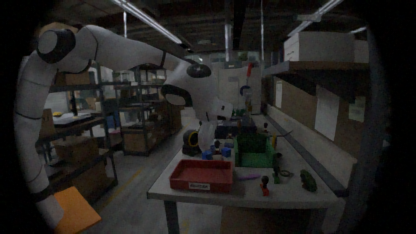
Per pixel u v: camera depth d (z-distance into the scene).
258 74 1.889
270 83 1.988
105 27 5.251
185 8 4.786
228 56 4.291
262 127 1.451
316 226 0.562
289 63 0.490
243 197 0.570
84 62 0.529
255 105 1.965
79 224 0.516
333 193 0.539
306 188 0.573
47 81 0.473
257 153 0.908
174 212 0.658
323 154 0.729
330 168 0.663
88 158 1.797
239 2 3.277
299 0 4.205
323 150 0.730
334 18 4.363
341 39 0.479
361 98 0.518
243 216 1.345
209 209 1.699
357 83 0.538
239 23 4.577
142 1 3.899
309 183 0.566
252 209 1.420
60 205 0.602
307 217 1.256
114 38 0.471
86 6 4.285
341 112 0.646
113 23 5.250
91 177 1.827
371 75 0.438
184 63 0.555
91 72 6.817
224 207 1.467
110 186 2.029
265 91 2.295
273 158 0.749
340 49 0.486
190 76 0.446
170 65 0.579
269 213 1.354
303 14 3.233
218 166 0.764
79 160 1.703
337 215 1.062
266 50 8.829
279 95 1.606
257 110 1.973
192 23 5.131
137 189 2.068
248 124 1.167
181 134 4.359
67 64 0.462
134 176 2.381
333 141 0.705
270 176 0.691
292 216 1.512
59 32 0.398
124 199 1.868
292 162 0.799
